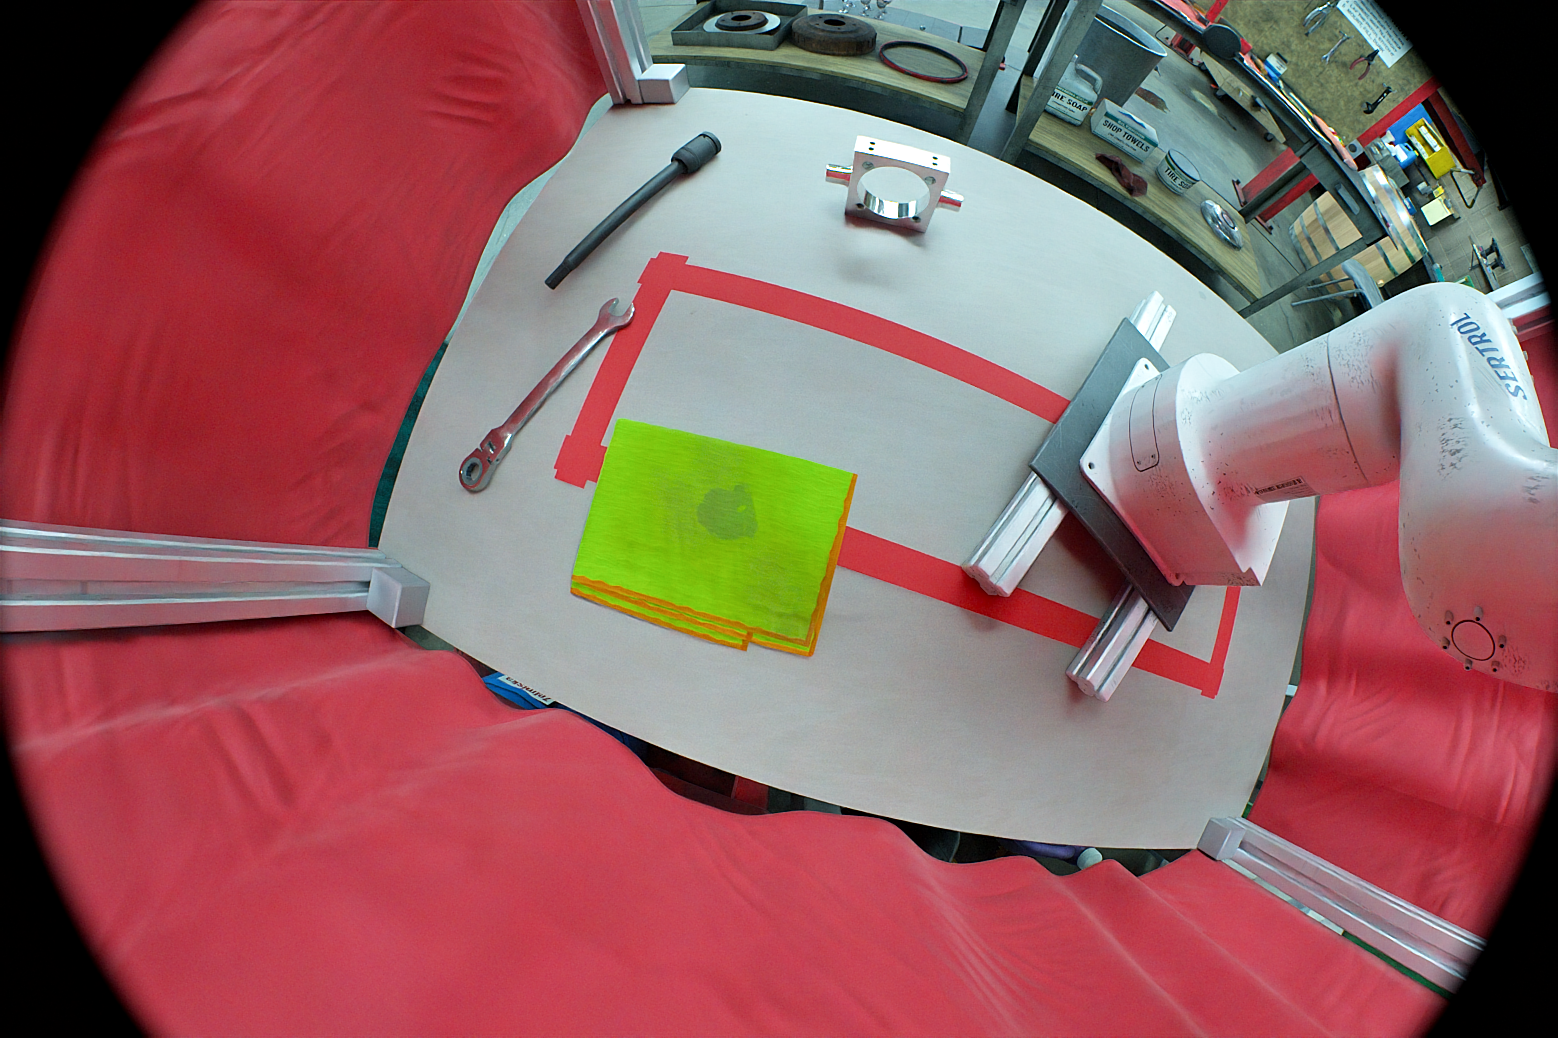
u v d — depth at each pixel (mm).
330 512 249
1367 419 76
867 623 296
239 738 87
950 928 181
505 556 298
